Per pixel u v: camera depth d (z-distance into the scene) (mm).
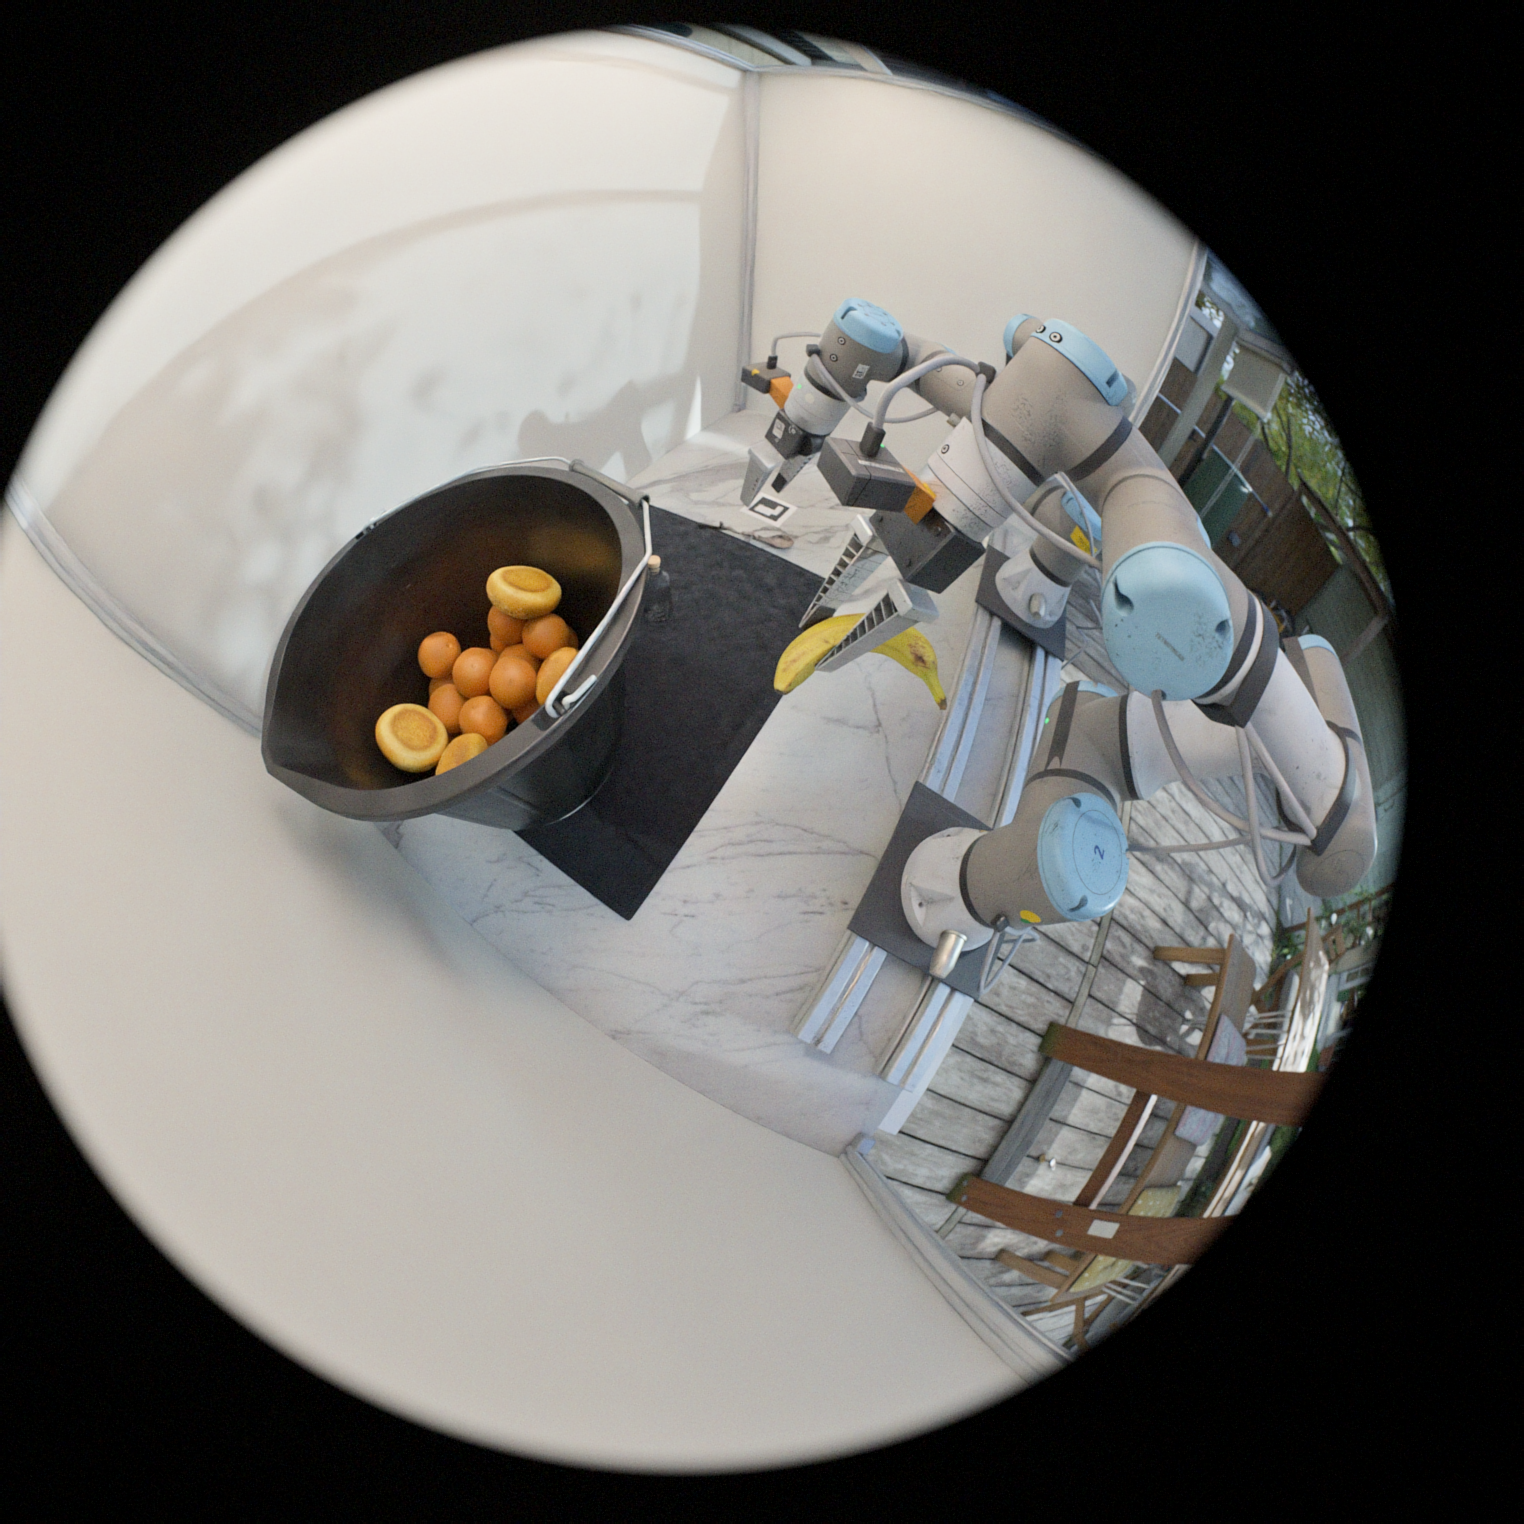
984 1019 1009
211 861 143
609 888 447
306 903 206
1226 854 1074
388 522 323
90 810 63
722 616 584
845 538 655
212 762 214
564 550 387
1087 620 1646
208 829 159
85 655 87
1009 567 528
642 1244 112
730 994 403
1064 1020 958
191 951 88
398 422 321
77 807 54
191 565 200
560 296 350
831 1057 370
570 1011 390
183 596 206
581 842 467
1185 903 1033
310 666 292
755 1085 362
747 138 210
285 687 258
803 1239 150
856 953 378
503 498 351
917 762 497
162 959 68
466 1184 101
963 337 444
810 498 701
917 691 536
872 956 376
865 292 469
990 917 282
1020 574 508
